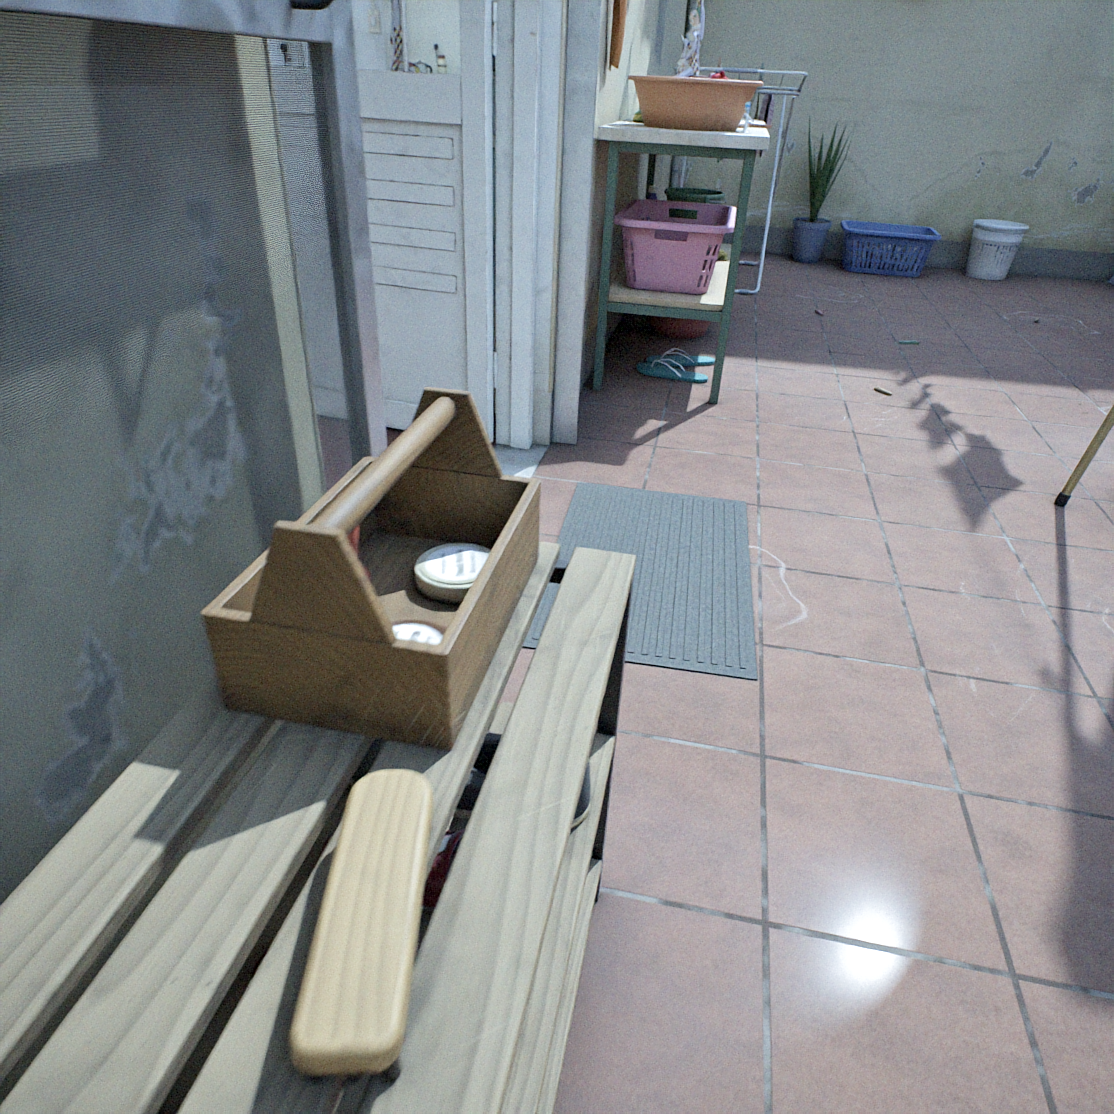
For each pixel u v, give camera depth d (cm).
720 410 258.7
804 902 103.3
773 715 133.9
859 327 358.4
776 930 99.7
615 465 218.0
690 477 213.6
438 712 51.3
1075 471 203.6
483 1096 35.3
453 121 182.8
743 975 94.4
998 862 110.1
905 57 443.2
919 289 435.1
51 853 45.0
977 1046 88.6
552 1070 76.1
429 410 64.3
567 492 202.5
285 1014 38.0
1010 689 142.5
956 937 100.0
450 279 203.2
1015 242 453.8
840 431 247.6
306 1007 34.2
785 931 99.6
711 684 140.1
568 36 178.0
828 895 104.3
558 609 67.9
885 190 478.1
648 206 291.2
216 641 52.2
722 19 451.5
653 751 125.4
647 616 156.1
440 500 72.7
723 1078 84.5
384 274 208.5
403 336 216.0
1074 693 142.5
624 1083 83.7
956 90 446.1
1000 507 206.2
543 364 215.6
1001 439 247.6
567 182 193.6
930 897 104.8
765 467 221.4
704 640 150.5
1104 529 198.0
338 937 37.0
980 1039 89.2
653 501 199.1
